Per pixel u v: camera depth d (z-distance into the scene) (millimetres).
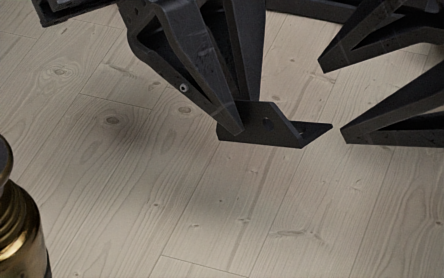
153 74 730
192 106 706
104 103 710
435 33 609
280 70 731
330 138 681
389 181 652
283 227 627
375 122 549
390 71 728
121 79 727
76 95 716
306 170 660
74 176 660
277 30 763
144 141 682
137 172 662
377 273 600
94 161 670
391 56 740
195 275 602
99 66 738
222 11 622
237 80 597
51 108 707
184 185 653
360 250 613
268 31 763
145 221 632
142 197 646
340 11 760
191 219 633
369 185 650
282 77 725
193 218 633
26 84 725
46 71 735
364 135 558
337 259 608
